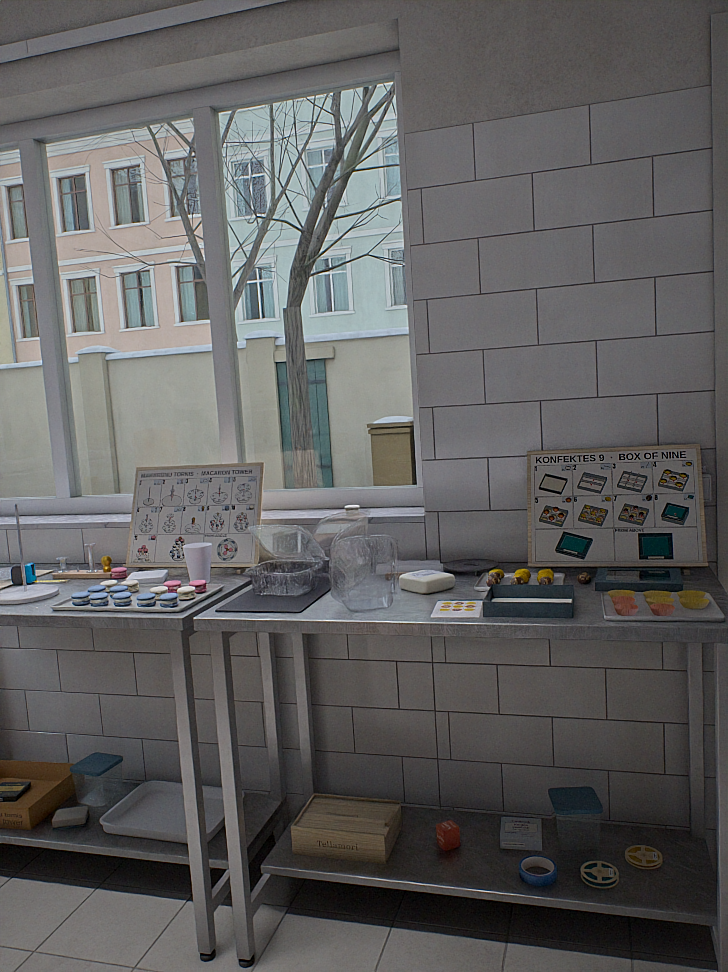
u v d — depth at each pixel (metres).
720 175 1.945
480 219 2.123
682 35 1.940
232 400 2.595
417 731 2.359
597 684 2.193
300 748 2.397
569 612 1.640
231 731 1.881
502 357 2.153
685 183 1.975
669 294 2.018
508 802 2.308
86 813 2.380
